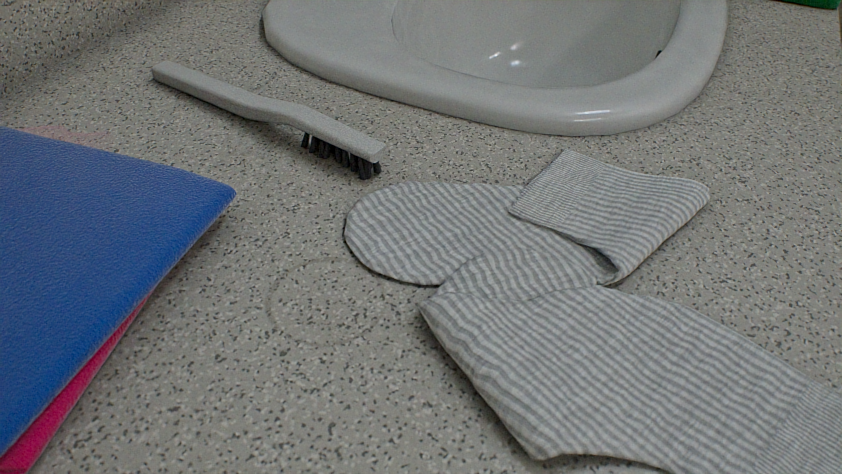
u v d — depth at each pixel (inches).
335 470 10.80
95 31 21.35
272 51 21.35
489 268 13.89
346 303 13.48
